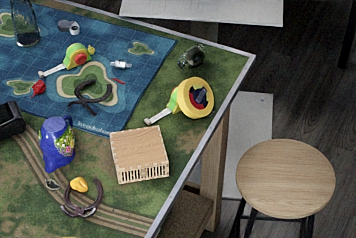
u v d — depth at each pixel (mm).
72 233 1867
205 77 2182
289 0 3774
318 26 3653
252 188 2240
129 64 2193
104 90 2154
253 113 3293
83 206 1915
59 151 1938
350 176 3095
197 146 2026
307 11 3722
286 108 3327
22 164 2000
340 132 3239
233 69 2200
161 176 1961
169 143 2034
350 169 3117
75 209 1903
